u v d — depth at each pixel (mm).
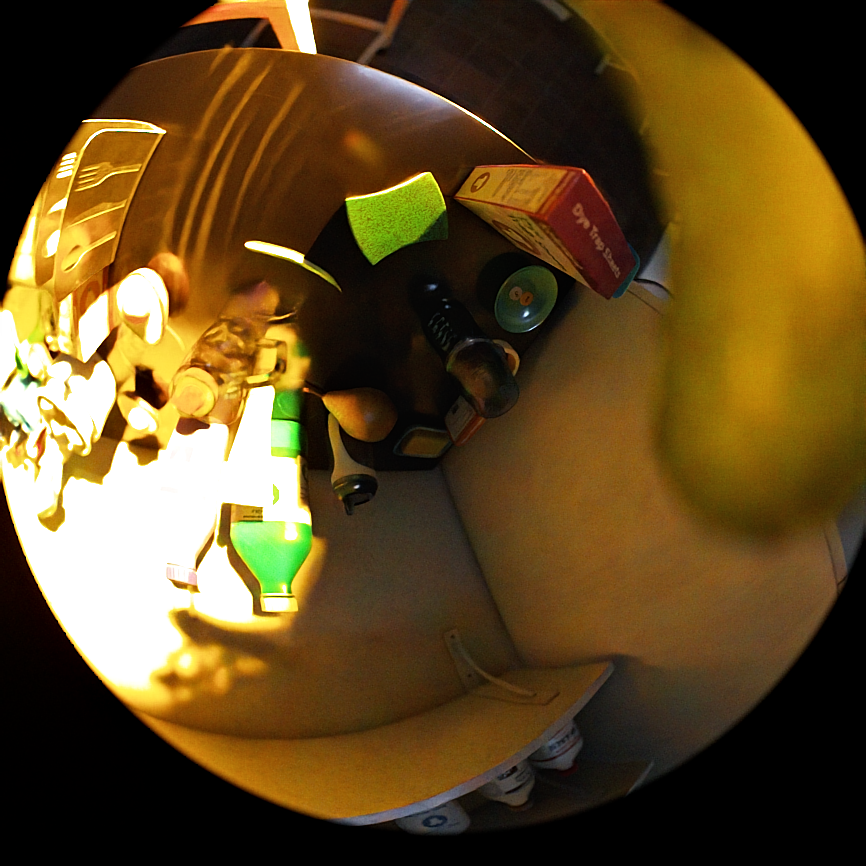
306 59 61
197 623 136
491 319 346
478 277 293
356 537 401
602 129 706
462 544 486
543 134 740
